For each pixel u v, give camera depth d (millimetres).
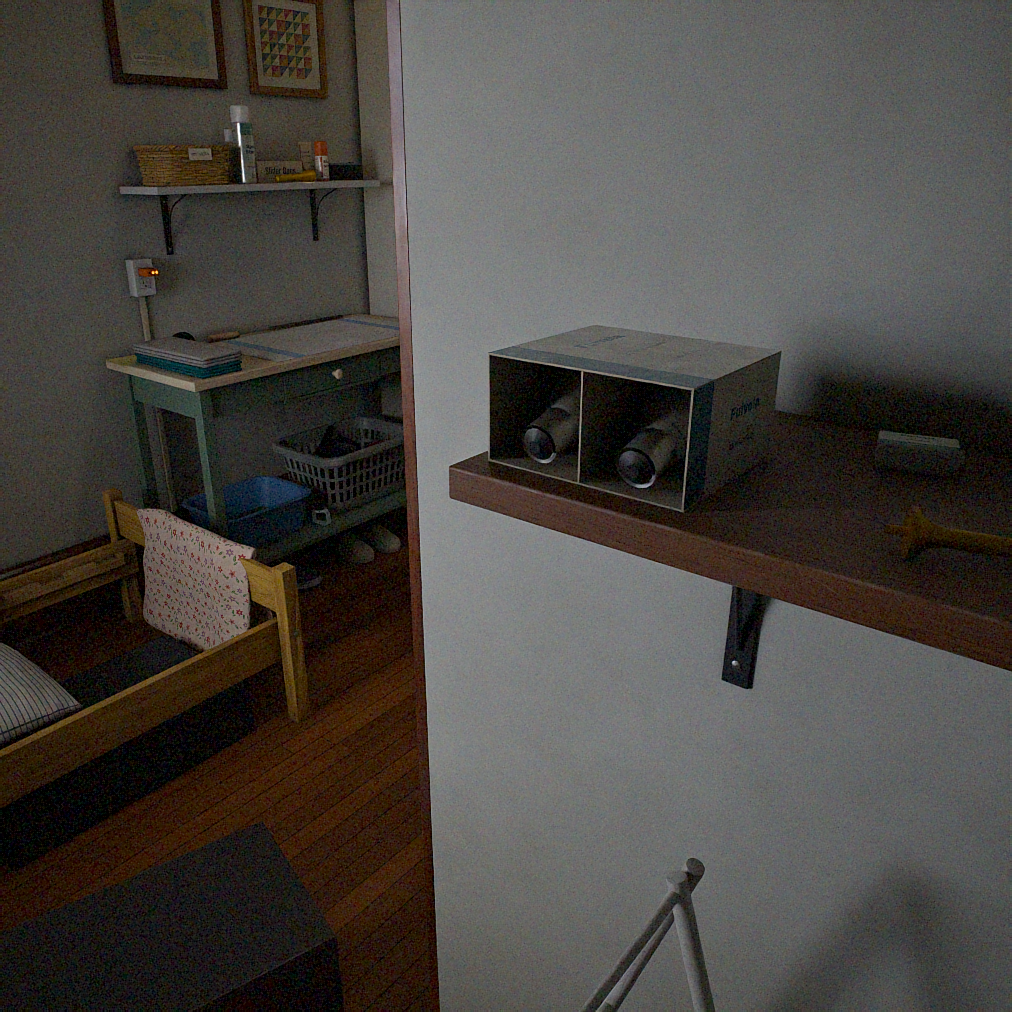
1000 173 496
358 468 3132
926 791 642
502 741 937
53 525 2709
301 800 2058
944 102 502
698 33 580
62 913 1316
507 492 487
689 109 600
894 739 646
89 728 1877
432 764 1032
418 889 1806
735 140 587
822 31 532
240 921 1308
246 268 3050
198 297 2927
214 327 3005
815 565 386
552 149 678
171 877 1388
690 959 638
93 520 2814
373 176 3295
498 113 699
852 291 569
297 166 2995
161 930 1290
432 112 741
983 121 493
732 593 693
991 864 626
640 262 660
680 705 767
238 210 2968
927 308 543
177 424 2980
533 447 498
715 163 600
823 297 582
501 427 520
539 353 492
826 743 684
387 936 1694
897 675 630
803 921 752
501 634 886
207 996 1186
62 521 2729
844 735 672
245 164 2751
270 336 3007
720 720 744
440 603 932
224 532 2643
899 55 509
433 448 866
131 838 1934
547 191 693
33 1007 1164
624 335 543
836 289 575
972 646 349
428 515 901
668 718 780
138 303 2760
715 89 585
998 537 380
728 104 582
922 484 483
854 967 732
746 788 748
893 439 505
